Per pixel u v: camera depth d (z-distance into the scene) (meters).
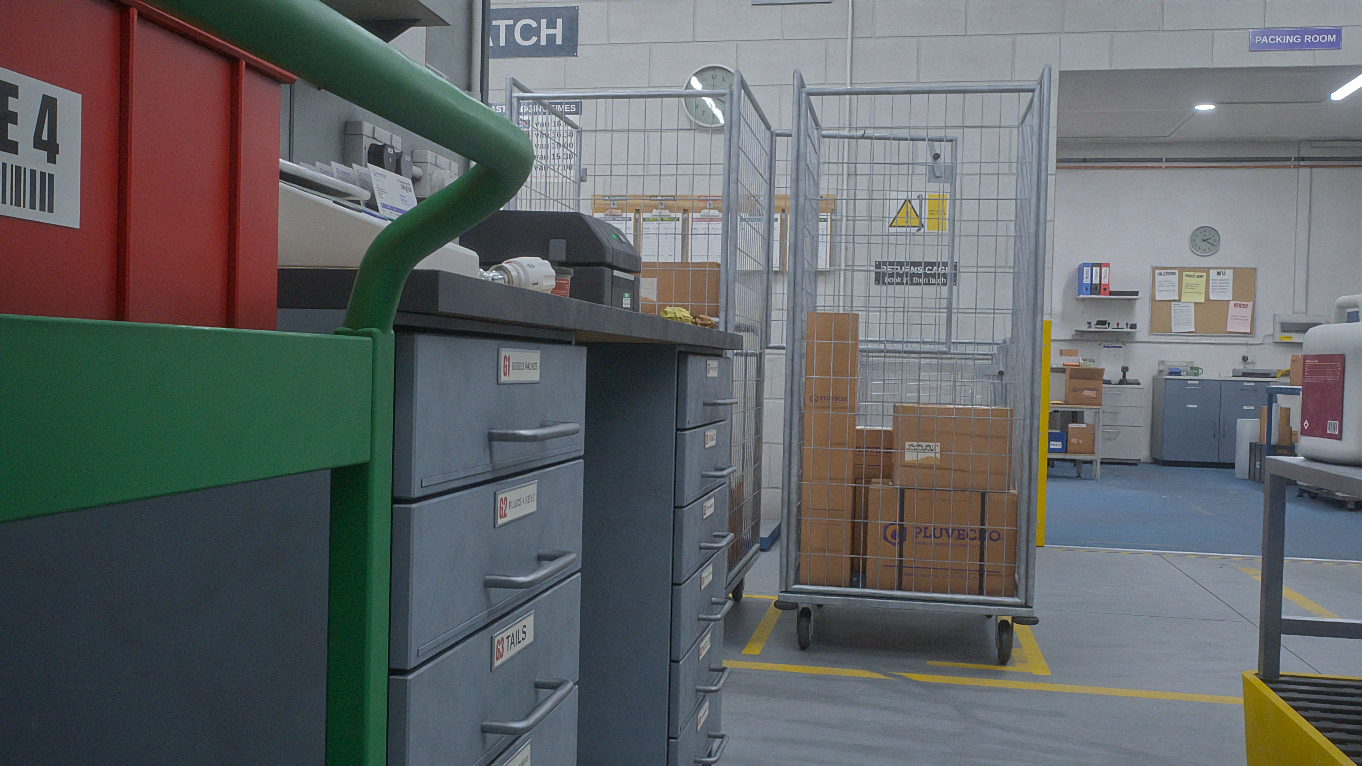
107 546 0.916
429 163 2.171
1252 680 2.128
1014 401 4.003
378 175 1.705
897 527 3.413
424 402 0.899
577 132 4.358
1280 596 2.152
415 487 0.887
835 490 3.556
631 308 2.032
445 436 0.942
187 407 0.459
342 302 0.877
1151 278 11.741
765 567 4.991
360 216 0.971
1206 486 9.309
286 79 0.589
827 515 3.449
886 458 3.838
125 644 0.915
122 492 0.422
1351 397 1.951
